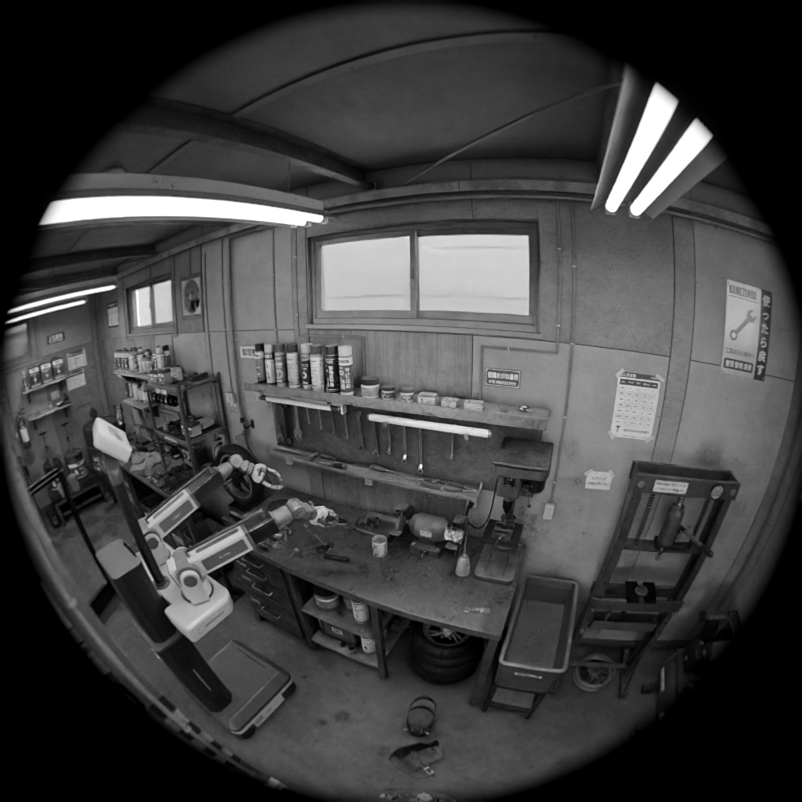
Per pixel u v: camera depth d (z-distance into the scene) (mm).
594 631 1762
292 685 1575
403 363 1789
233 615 2143
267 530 1245
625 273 1244
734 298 1024
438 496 1930
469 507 1784
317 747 1219
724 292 1045
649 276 1199
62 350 2937
